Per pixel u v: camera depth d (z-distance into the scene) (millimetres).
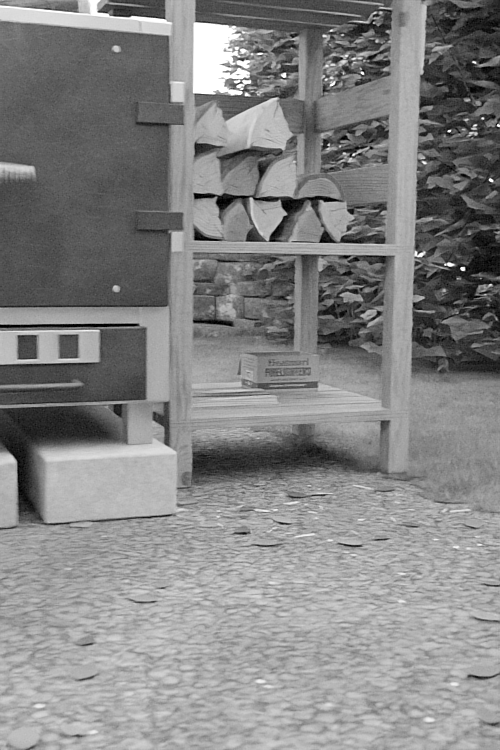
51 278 1511
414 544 1461
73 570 1319
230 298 5159
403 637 1103
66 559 1366
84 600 1205
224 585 1268
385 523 1574
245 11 2084
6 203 1477
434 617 1165
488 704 940
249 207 1950
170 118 1541
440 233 3625
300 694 955
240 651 1057
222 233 1922
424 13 1949
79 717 902
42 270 1505
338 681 986
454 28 3592
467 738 873
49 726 884
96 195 1521
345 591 1251
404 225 1884
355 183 2069
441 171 3880
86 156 1510
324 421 1871
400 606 1200
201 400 1921
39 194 1492
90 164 1513
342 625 1136
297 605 1199
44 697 941
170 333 1752
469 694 961
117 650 1055
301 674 1001
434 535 1510
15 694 947
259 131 1895
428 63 3451
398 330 1903
